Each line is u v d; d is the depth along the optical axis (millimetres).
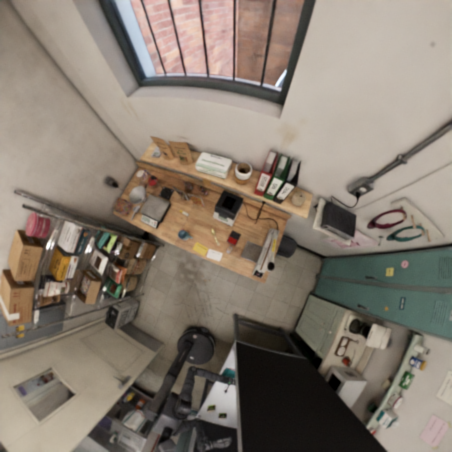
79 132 666
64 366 627
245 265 1216
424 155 243
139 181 1395
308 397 564
